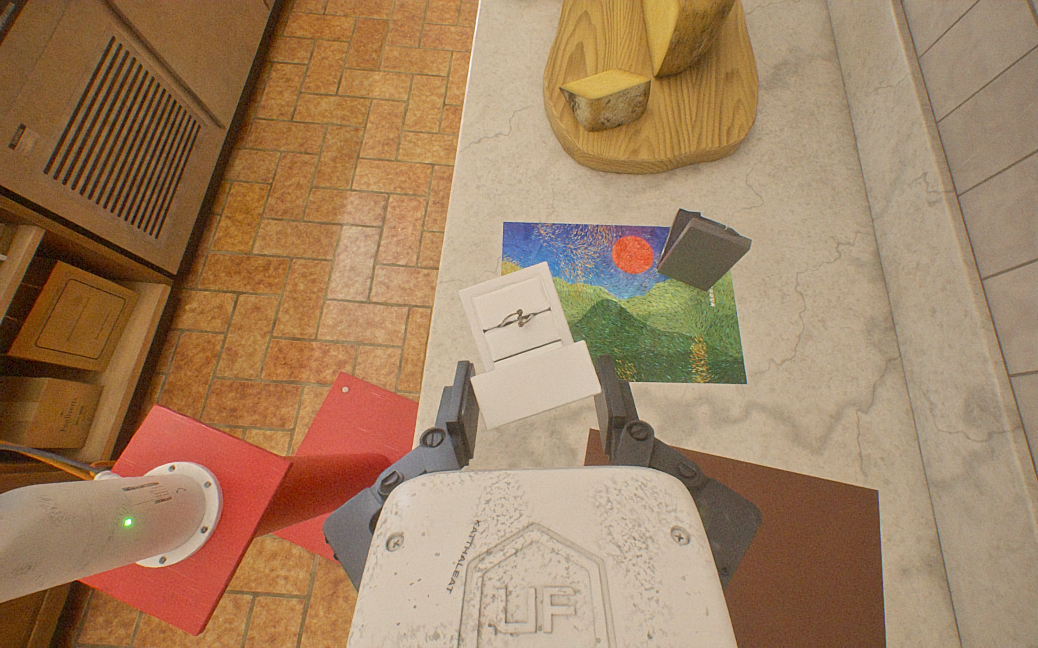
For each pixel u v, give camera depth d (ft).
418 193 5.145
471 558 0.357
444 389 0.618
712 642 0.305
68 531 1.169
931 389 1.457
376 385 4.412
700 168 1.823
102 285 3.798
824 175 1.834
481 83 1.925
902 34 1.701
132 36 3.705
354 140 5.352
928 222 1.515
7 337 3.465
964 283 1.374
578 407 1.489
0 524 1.049
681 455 0.502
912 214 1.581
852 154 1.875
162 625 3.703
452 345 1.542
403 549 0.370
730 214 1.756
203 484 1.713
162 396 4.302
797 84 1.991
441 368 1.514
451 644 0.309
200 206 4.610
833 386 1.545
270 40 5.805
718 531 0.433
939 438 1.416
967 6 1.478
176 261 4.351
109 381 3.914
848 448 1.478
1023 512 1.169
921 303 1.518
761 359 1.567
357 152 5.299
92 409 3.794
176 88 4.192
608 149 1.716
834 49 2.069
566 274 1.644
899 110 1.674
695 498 0.469
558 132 1.802
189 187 4.443
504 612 0.322
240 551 1.673
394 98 5.580
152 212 4.032
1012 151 1.303
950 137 1.502
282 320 4.593
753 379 1.542
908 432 1.502
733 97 1.824
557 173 1.789
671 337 1.580
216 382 4.365
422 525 0.386
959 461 1.347
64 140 3.235
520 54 1.987
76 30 3.260
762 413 1.505
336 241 4.909
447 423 0.536
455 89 5.663
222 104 4.725
